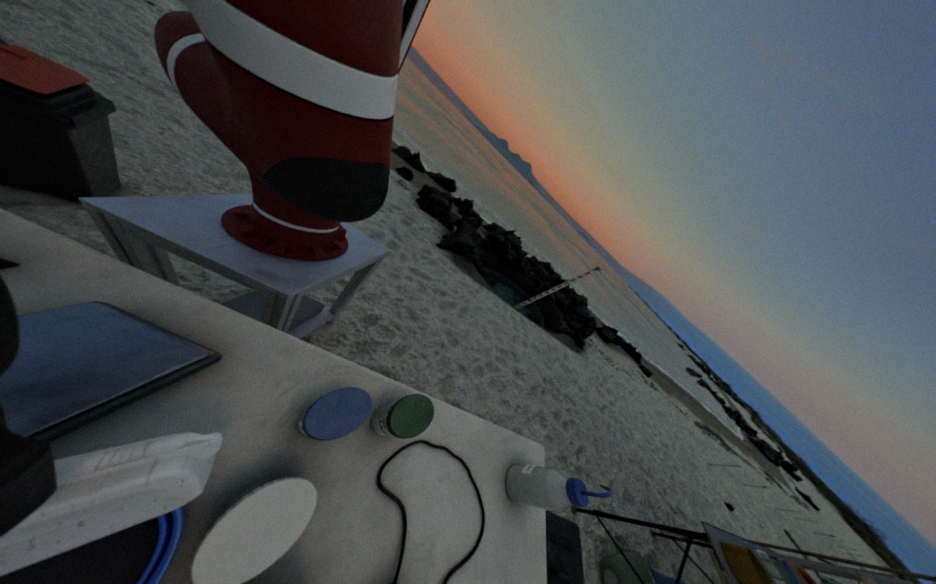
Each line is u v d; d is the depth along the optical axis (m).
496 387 1.476
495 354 1.704
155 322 0.264
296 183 0.188
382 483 0.306
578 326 3.552
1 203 0.624
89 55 1.081
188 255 0.346
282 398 0.294
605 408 2.390
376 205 0.251
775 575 1.011
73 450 0.188
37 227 0.252
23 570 0.150
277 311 0.436
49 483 0.087
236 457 0.240
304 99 0.132
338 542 0.249
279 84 0.122
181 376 0.236
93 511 0.111
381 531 0.276
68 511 0.101
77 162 0.630
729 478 3.927
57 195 0.701
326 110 0.137
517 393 1.579
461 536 0.326
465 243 2.379
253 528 0.174
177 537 0.179
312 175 0.180
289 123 0.141
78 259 0.256
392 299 1.367
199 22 0.108
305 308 0.785
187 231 0.344
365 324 1.134
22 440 0.079
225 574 0.156
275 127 0.145
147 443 0.119
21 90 0.498
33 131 0.550
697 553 1.781
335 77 0.123
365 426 0.335
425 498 0.327
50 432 0.173
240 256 0.372
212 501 0.214
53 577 0.154
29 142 0.567
